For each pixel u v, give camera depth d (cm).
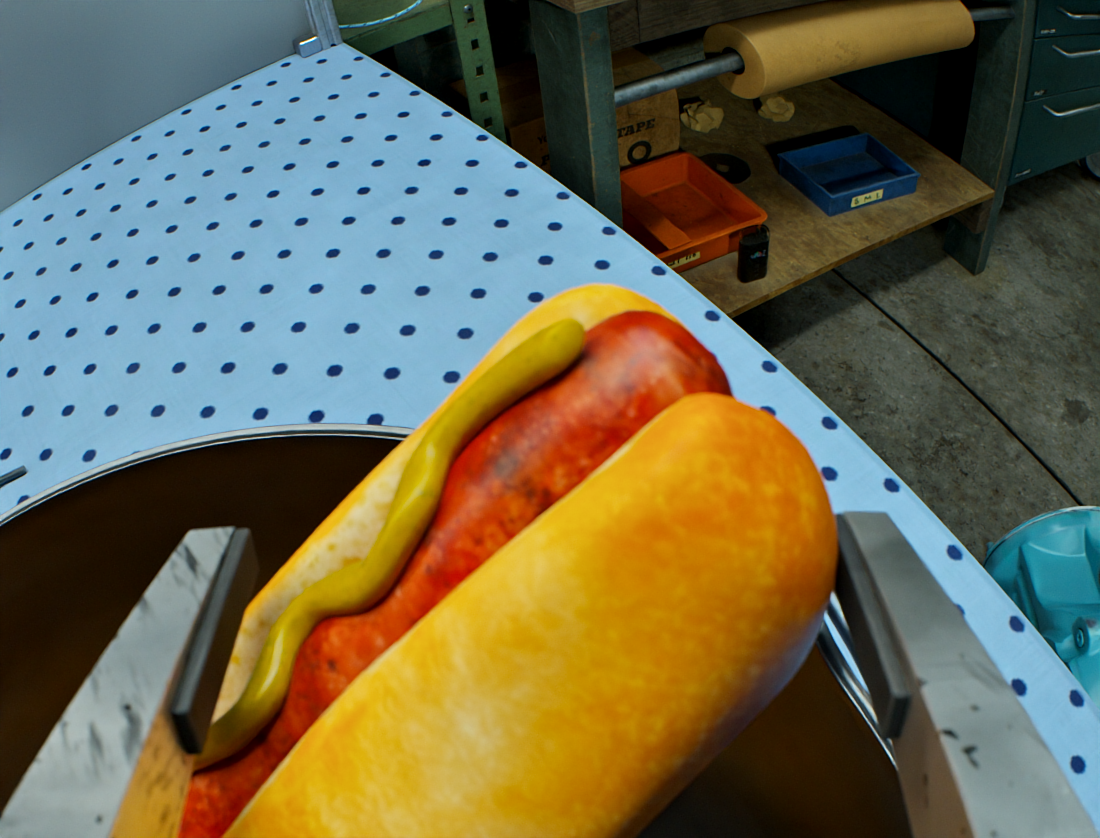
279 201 64.5
